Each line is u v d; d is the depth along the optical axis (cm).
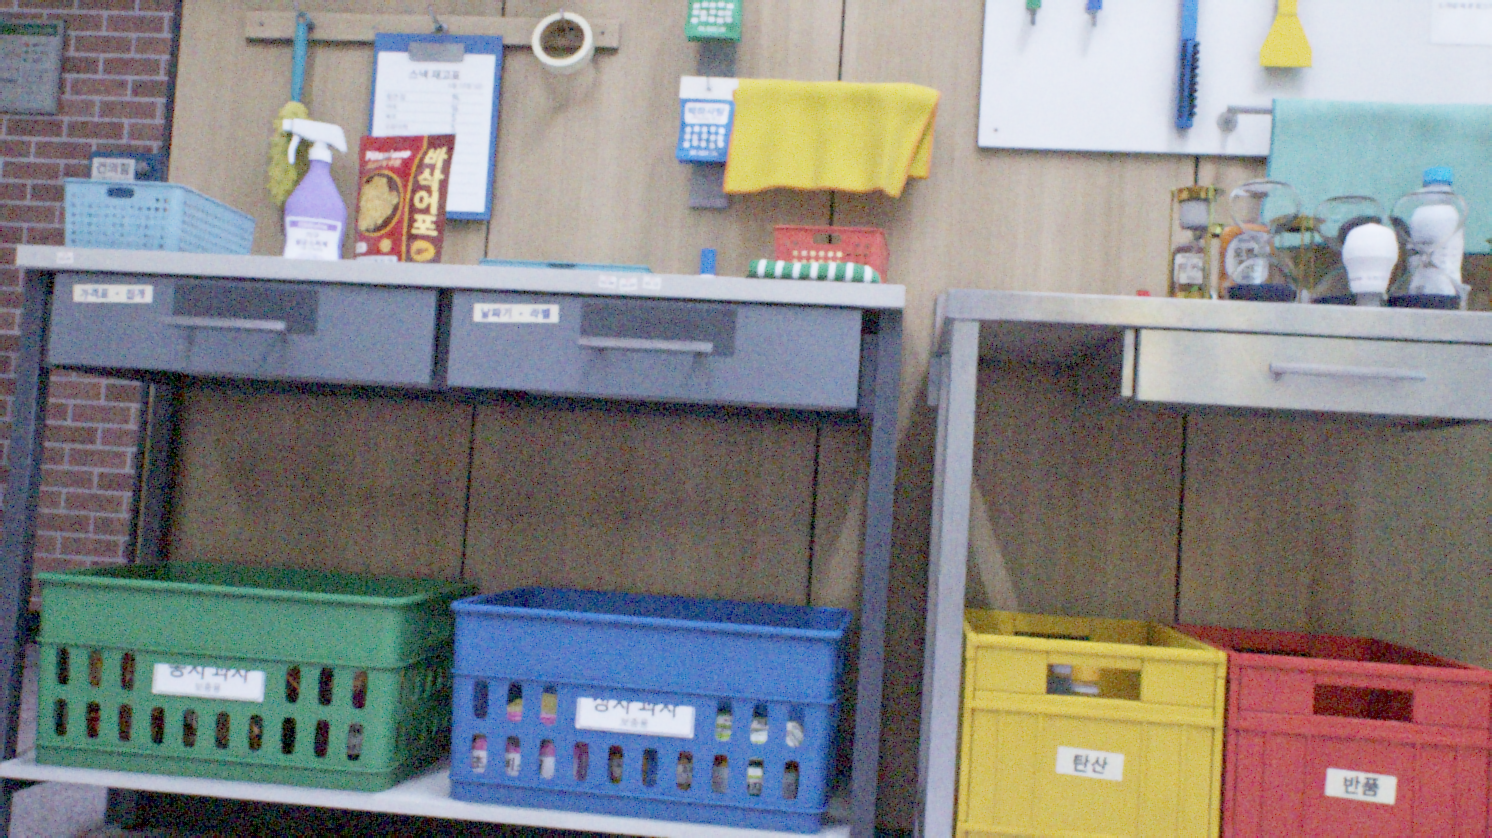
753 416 201.4
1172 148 199.2
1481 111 186.8
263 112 216.3
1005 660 157.1
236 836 209.3
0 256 408.8
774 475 204.1
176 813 211.0
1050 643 156.7
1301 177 189.2
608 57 210.7
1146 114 199.9
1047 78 201.8
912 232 204.0
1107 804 155.0
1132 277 200.0
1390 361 153.0
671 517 205.4
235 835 209.8
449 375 170.7
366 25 213.8
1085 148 200.6
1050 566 198.9
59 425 403.6
